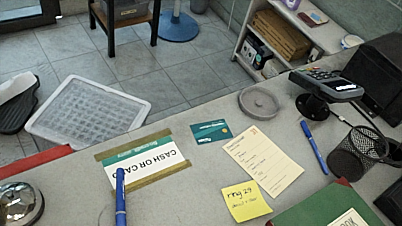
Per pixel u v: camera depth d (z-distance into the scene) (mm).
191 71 2163
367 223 640
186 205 620
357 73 872
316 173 717
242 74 2230
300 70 818
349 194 674
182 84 2076
